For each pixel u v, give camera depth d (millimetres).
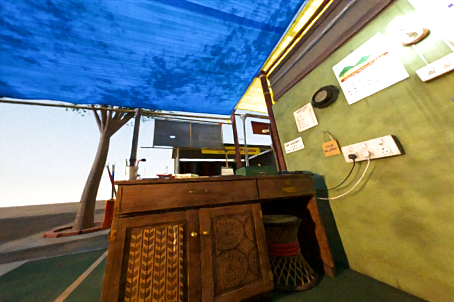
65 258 1542
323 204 1239
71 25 1150
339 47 1226
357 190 1021
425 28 758
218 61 1717
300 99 1496
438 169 718
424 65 769
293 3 1377
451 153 686
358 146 975
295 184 1085
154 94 2084
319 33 1397
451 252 678
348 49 1103
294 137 1551
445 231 694
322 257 1041
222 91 2256
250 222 871
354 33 1117
